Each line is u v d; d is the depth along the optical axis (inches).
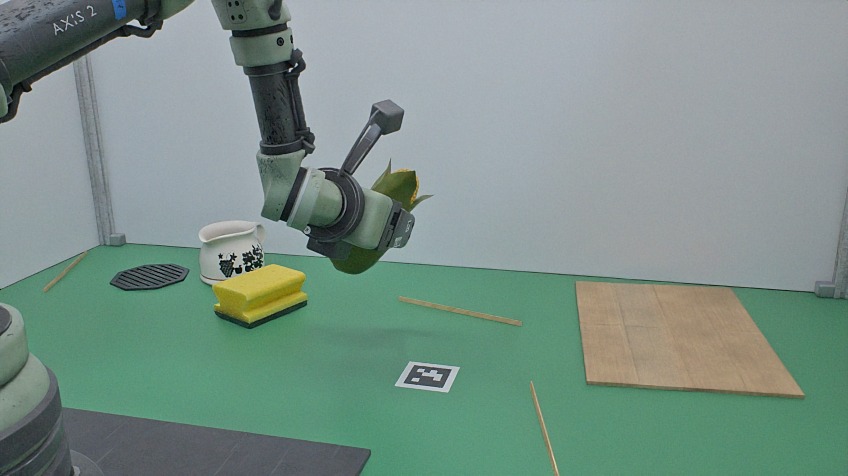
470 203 41.79
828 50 35.07
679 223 39.20
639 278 40.62
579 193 40.07
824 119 35.99
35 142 42.19
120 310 37.20
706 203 38.55
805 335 33.36
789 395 27.91
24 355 16.40
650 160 38.62
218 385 29.42
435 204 42.33
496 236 41.98
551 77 38.64
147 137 45.79
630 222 39.84
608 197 39.74
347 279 41.24
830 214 37.19
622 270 40.73
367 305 37.46
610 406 27.49
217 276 40.04
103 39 18.13
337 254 27.22
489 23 38.62
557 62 38.34
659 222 39.45
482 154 40.78
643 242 39.98
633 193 39.34
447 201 42.10
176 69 43.92
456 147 41.03
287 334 34.12
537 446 24.98
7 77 15.67
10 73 15.84
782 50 35.56
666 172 38.59
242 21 20.55
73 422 24.82
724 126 37.22
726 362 30.50
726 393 28.30
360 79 41.26
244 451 23.03
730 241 38.81
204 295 39.10
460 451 24.75
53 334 34.43
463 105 40.24
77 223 46.00
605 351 31.64
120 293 39.53
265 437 23.79
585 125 38.92
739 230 38.53
